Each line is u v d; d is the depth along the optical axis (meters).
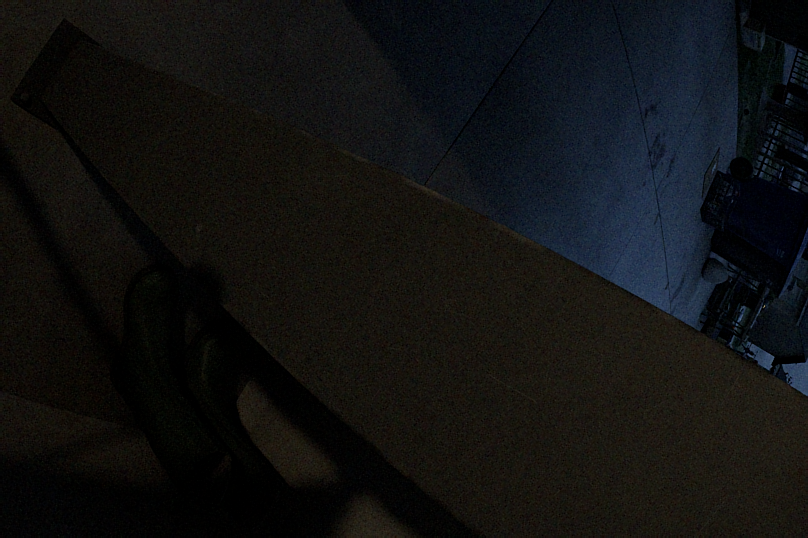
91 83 0.570
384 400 0.239
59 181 0.795
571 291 0.216
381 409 0.238
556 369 0.208
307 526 1.120
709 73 2.948
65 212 0.827
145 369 0.964
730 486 0.158
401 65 1.226
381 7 1.105
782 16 3.035
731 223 4.589
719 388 0.173
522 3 1.415
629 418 0.187
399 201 0.273
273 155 0.333
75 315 0.920
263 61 0.979
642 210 2.916
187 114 0.407
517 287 0.228
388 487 1.069
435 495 0.212
